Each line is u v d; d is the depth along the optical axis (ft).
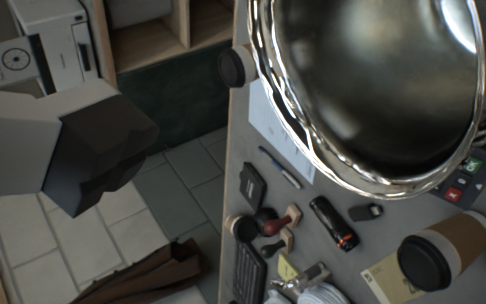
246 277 4.256
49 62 6.436
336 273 2.936
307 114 1.255
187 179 8.142
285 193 3.128
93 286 6.168
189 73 7.590
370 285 2.641
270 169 3.187
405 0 1.386
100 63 6.811
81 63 6.723
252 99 3.026
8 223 7.321
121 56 7.127
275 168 3.118
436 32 1.418
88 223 7.411
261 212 3.357
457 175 1.451
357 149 1.172
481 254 1.857
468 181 1.439
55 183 0.269
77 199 0.266
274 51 1.252
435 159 0.939
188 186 8.038
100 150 0.244
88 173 0.252
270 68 1.261
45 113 0.242
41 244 7.103
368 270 2.600
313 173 2.718
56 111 0.247
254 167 3.399
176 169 8.282
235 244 4.222
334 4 1.272
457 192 1.489
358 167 1.124
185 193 7.928
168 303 6.586
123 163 0.289
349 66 1.319
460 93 1.293
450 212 1.916
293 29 1.247
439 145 1.030
